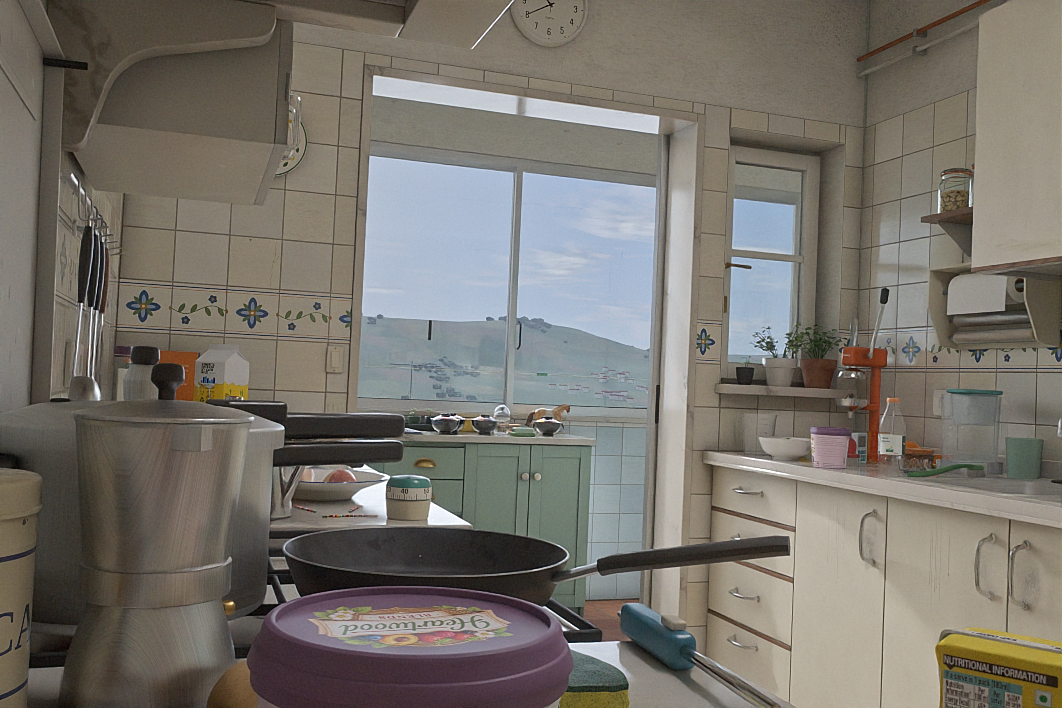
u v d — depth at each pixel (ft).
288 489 4.406
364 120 9.835
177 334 9.256
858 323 11.730
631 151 16.965
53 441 2.308
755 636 10.046
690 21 11.096
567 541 14.952
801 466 9.226
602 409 16.845
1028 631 6.809
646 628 2.424
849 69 11.782
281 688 1.005
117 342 9.083
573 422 16.513
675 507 11.077
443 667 0.986
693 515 10.984
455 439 14.293
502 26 10.370
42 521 2.337
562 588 14.914
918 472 8.455
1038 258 7.889
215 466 1.837
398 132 15.647
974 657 1.257
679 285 11.267
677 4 11.046
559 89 10.543
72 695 1.781
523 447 14.719
